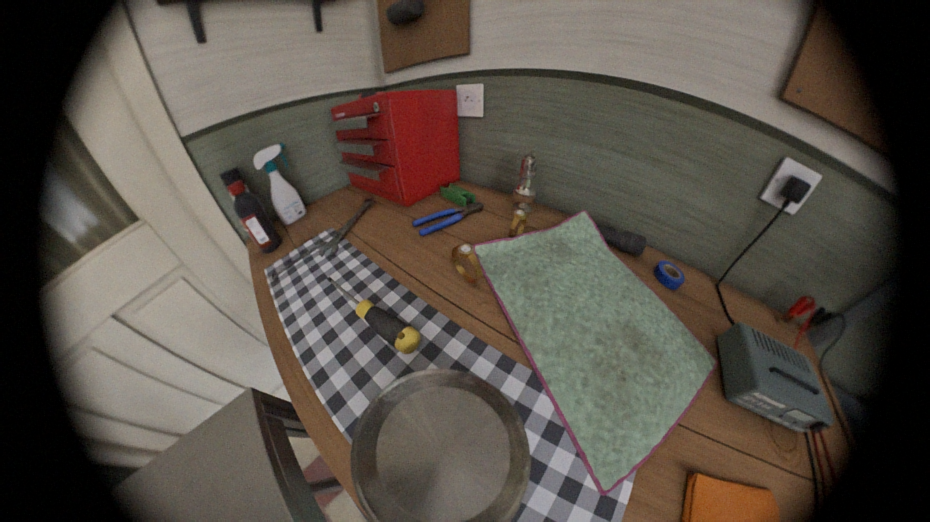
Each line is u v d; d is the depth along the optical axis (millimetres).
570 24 234
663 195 308
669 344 203
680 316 237
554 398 177
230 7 147
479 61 373
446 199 521
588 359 207
